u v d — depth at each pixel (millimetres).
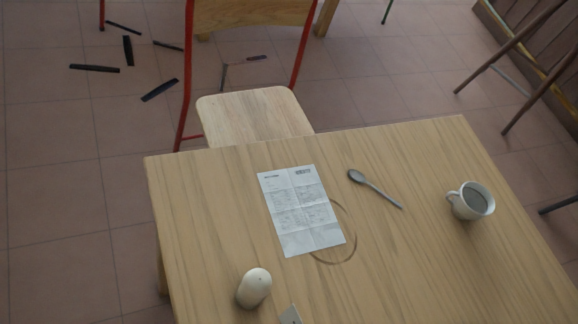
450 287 778
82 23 1891
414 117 2127
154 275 1378
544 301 816
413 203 864
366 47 2338
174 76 1862
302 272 719
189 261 679
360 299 719
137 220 1464
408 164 919
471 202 883
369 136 934
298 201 793
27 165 1468
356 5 2540
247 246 719
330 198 817
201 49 1996
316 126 1919
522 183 2071
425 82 2306
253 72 2002
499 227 889
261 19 1150
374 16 2526
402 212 844
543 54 2452
